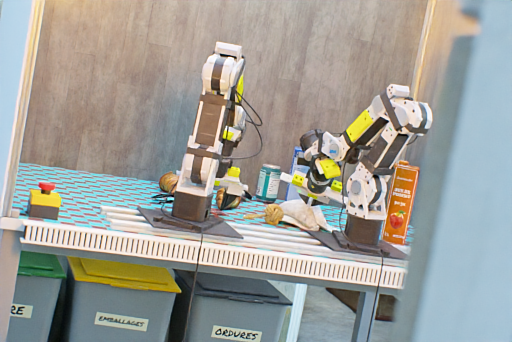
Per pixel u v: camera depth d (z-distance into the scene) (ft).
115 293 12.794
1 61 10.911
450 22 12.422
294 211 11.242
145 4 12.078
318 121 12.768
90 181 11.634
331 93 12.755
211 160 9.815
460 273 1.755
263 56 12.491
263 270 9.707
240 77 10.143
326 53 12.667
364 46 12.765
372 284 9.983
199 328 13.089
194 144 9.945
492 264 1.666
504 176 1.669
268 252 9.774
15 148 9.126
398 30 12.837
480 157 1.747
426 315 1.845
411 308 1.901
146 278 13.011
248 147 12.611
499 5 1.760
